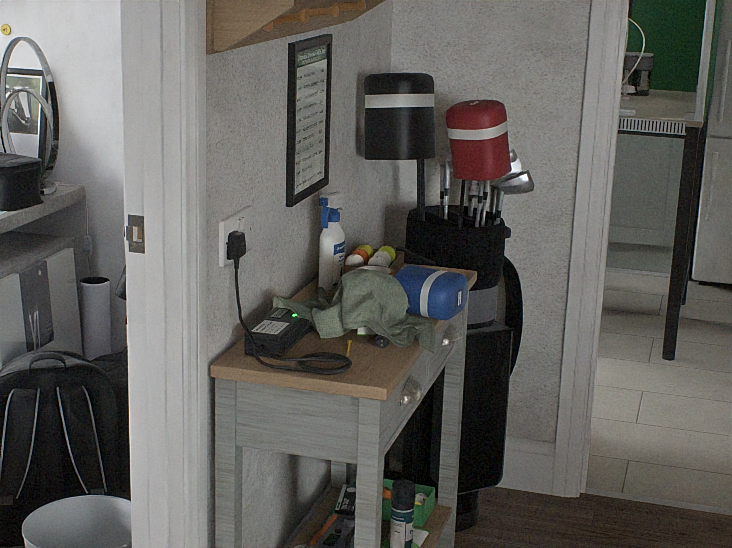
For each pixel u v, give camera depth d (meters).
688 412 4.077
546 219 3.271
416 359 2.341
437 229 2.992
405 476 3.266
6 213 3.235
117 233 3.641
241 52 2.258
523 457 3.446
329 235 2.645
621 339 4.774
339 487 3.064
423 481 3.194
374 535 2.233
